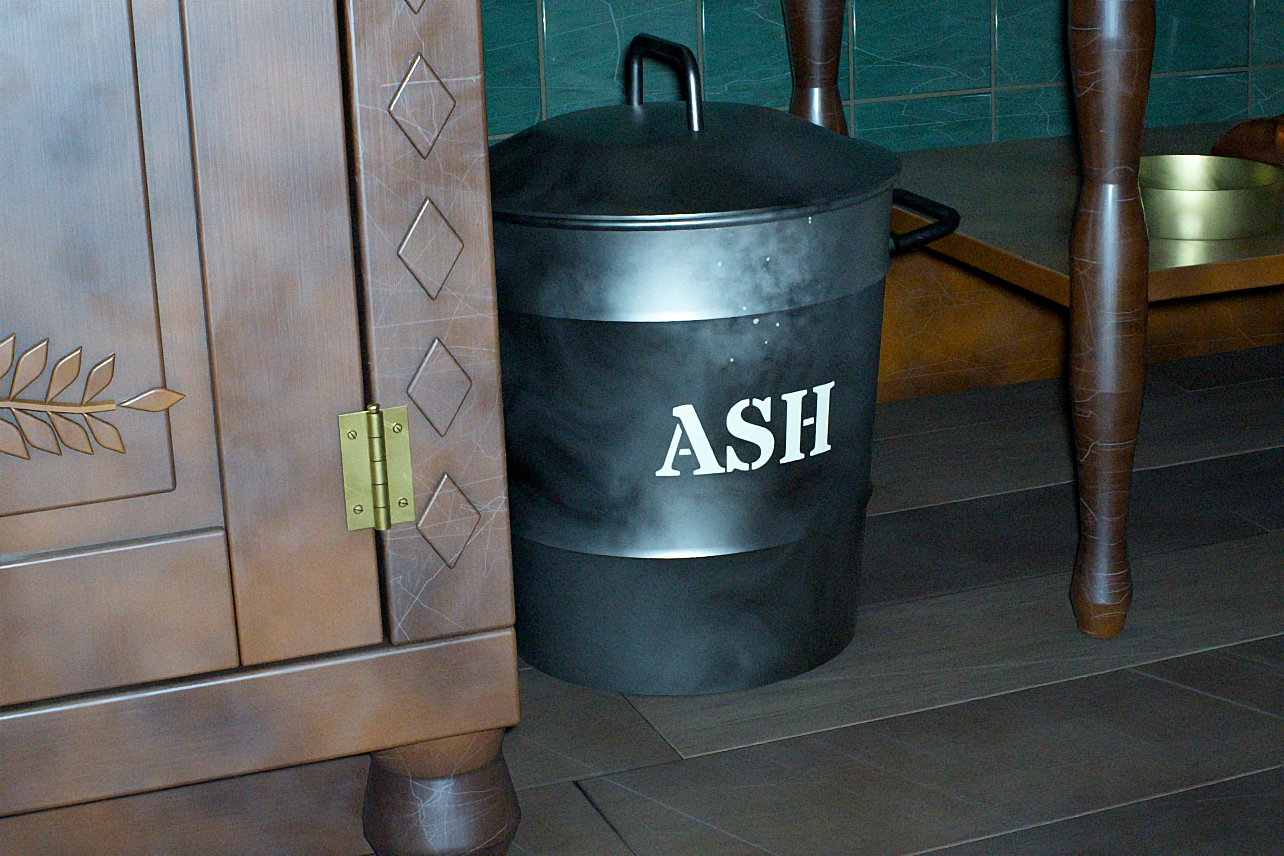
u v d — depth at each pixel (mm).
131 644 828
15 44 756
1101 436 1097
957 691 1082
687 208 998
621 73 1404
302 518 838
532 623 1115
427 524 852
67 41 762
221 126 787
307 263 812
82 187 778
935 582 1215
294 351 820
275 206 802
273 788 919
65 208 778
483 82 817
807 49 1347
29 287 781
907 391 1534
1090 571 1123
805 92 1358
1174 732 1027
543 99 1393
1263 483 1349
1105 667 1101
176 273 802
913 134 1487
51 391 791
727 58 1426
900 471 1394
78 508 813
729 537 1060
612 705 1081
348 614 855
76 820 892
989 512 1317
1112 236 1064
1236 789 968
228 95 785
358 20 793
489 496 861
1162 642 1127
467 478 856
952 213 1122
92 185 779
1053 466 1392
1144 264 1074
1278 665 1093
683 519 1053
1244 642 1124
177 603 830
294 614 847
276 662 856
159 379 806
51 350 789
